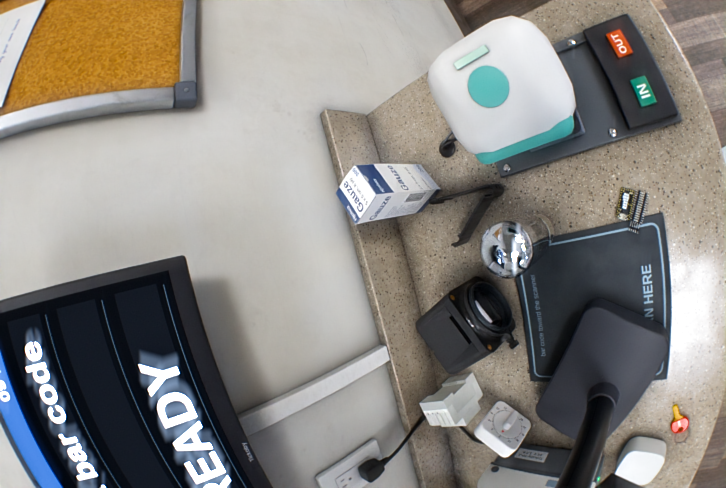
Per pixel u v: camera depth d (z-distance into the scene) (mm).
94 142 233
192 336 225
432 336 358
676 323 189
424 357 476
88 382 155
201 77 327
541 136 150
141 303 201
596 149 240
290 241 382
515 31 119
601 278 260
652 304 212
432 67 168
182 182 302
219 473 205
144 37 260
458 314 323
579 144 250
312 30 471
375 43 587
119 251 246
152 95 264
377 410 420
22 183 168
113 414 162
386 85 576
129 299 195
